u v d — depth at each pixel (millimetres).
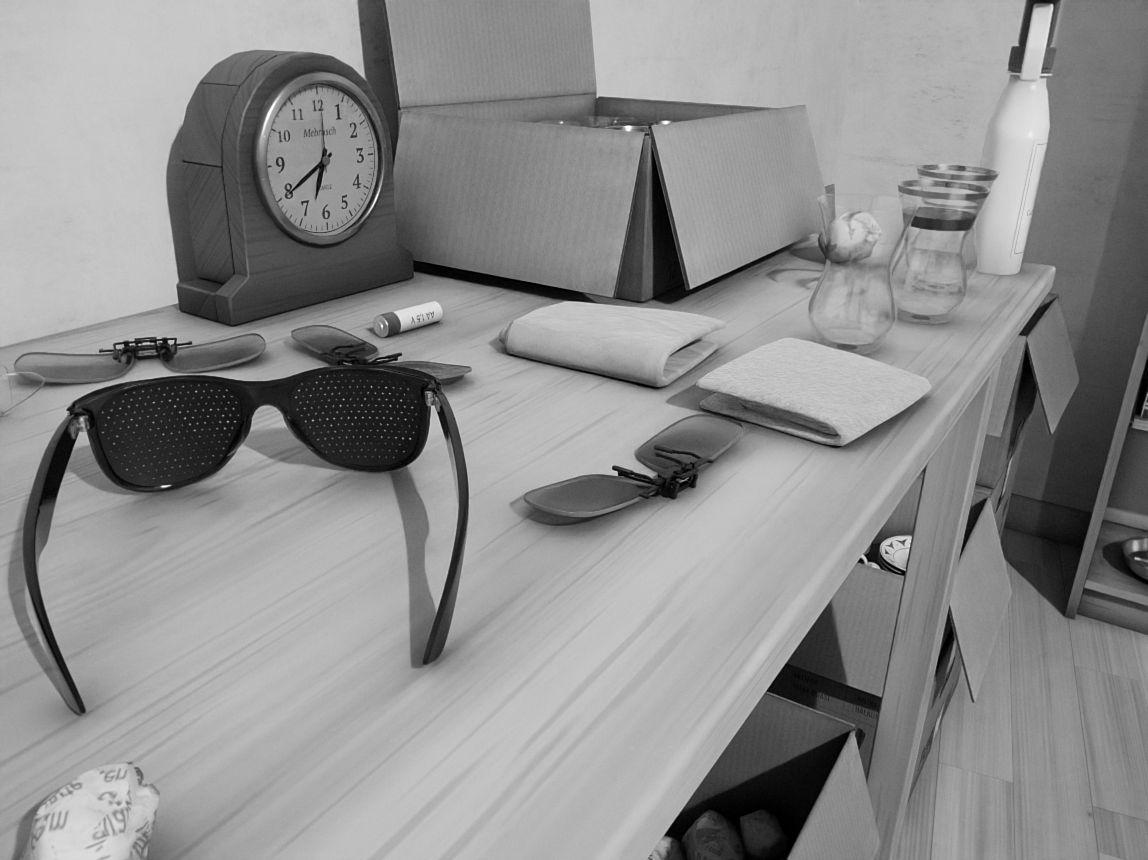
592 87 977
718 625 316
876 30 1776
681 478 397
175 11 633
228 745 258
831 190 1705
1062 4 1606
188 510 381
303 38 726
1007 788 1259
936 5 1709
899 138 1815
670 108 945
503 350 580
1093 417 1785
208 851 225
